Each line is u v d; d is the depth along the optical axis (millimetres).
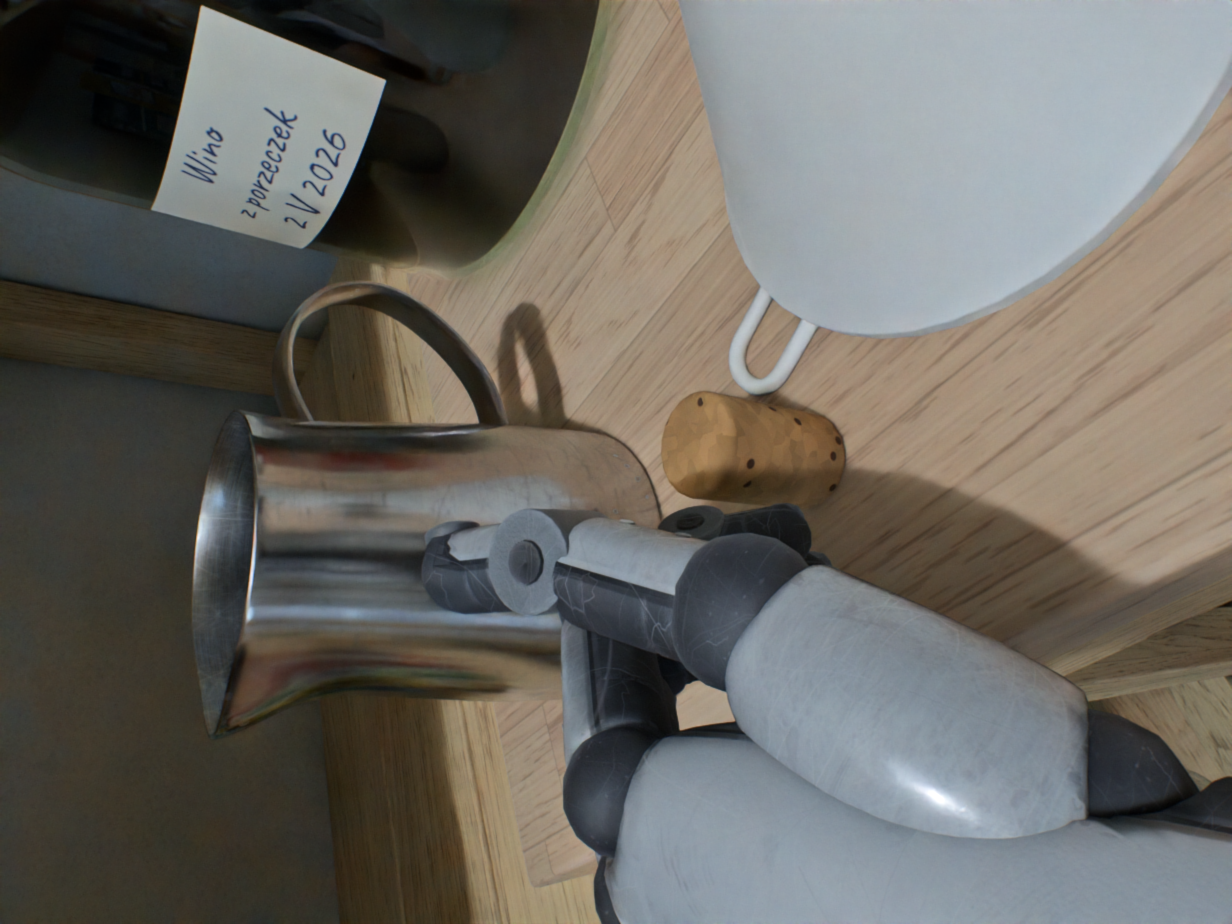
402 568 185
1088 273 143
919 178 142
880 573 171
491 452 212
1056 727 68
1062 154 134
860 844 69
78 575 585
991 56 129
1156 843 61
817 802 73
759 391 199
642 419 243
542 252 303
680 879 78
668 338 237
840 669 75
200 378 717
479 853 398
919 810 68
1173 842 61
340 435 196
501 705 295
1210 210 129
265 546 168
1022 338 151
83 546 598
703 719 210
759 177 163
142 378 706
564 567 100
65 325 637
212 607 219
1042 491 146
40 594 564
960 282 153
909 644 75
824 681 75
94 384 677
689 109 239
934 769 68
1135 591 134
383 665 192
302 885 551
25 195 587
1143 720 805
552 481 214
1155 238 135
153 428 684
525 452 218
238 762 573
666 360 236
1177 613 232
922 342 168
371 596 182
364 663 189
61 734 524
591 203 278
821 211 157
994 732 68
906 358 171
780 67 138
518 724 284
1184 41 126
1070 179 136
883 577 170
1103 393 139
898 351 173
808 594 83
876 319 171
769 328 204
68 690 540
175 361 692
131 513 632
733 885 74
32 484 603
